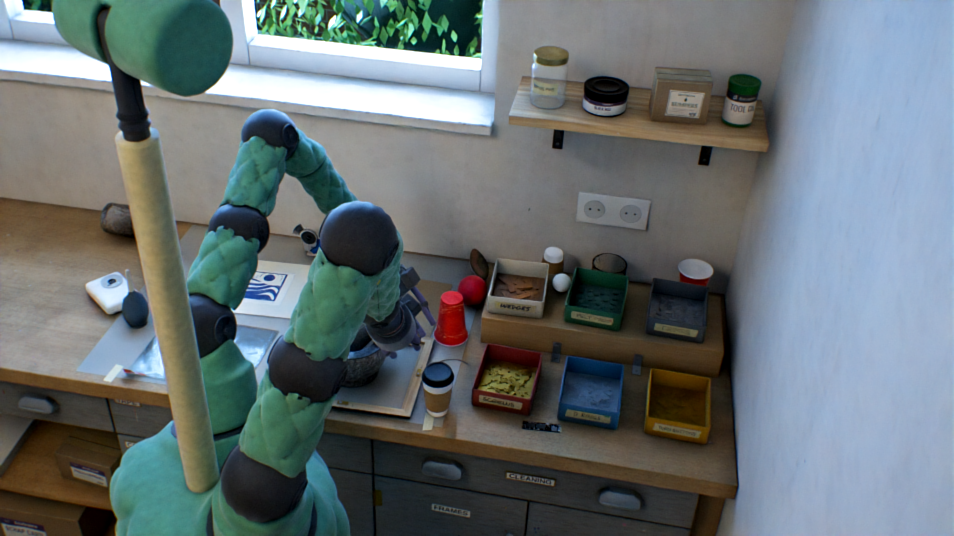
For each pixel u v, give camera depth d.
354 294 1.191
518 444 1.865
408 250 2.407
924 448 0.879
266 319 2.160
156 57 1.019
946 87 0.946
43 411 2.070
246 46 2.321
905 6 1.123
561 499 1.965
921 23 1.053
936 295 0.901
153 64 1.021
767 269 1.794
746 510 1.701
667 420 1.868
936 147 0.954
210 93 2.219
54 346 2.063
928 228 0.948
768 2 1.891
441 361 2.058
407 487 2.034
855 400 1.121
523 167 2.206
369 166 2.284
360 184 2.319
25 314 2.150
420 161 2.249
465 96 2.251
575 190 2.215
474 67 2.252
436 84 2.283
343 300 1.193
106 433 2.395
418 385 1.975
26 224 2.449
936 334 0.888
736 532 1.770
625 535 1.990
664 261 2.282
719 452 1.868
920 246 0.965
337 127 2.239
